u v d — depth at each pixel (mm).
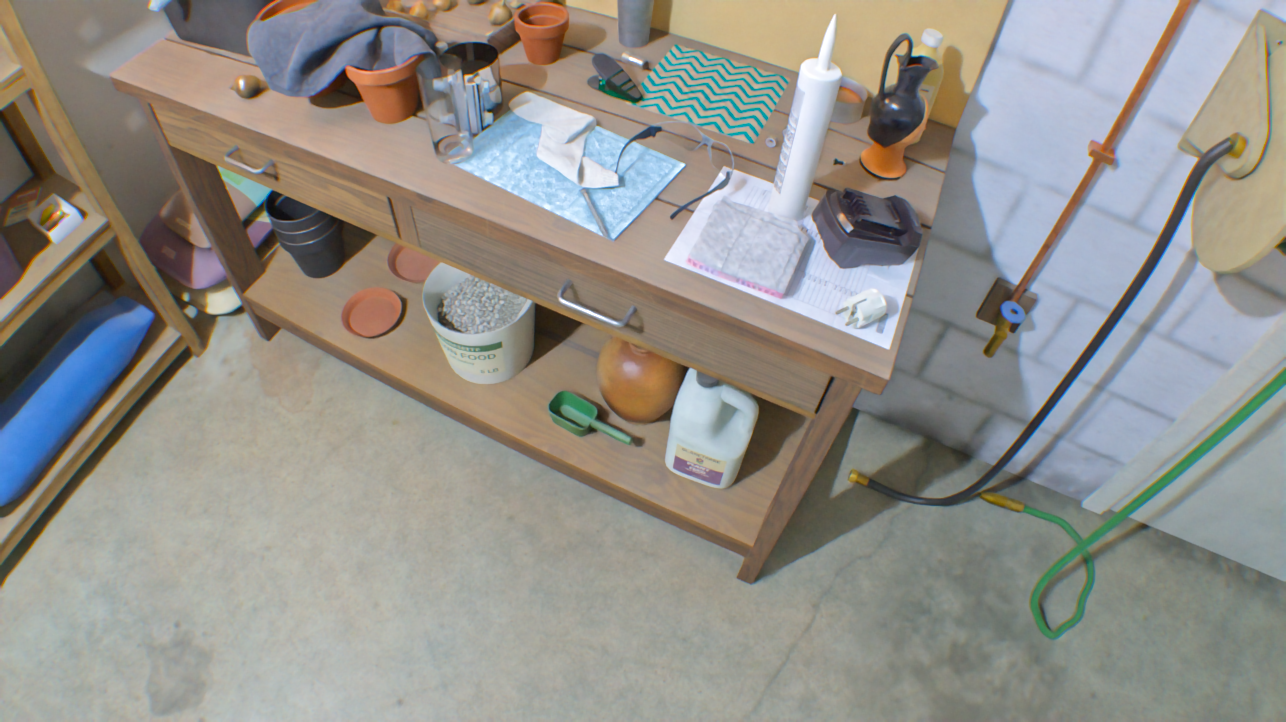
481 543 1517
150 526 1442
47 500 1367
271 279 1674
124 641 1270
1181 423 1318
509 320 1479
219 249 1509
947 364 1548
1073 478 1618
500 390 1530
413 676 1323
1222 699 1330
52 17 1296
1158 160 997
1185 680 1365
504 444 1531
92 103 1501
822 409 947
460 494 1584
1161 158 992
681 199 963
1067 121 1035
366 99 994
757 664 1394
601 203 941
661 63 1172
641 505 1445
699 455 1332
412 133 1019
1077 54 951
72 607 1292
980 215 1242
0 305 1160
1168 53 876
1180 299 1146
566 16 1100
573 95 1098
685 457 1358
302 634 1346
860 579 1521
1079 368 1118
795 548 1561
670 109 1089
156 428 1601
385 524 1521
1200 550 1580
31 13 1240
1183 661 1395
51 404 1349
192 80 1098
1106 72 946
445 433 1677
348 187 1069
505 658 1366
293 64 949
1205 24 817
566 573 1491
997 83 1050
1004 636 1443
